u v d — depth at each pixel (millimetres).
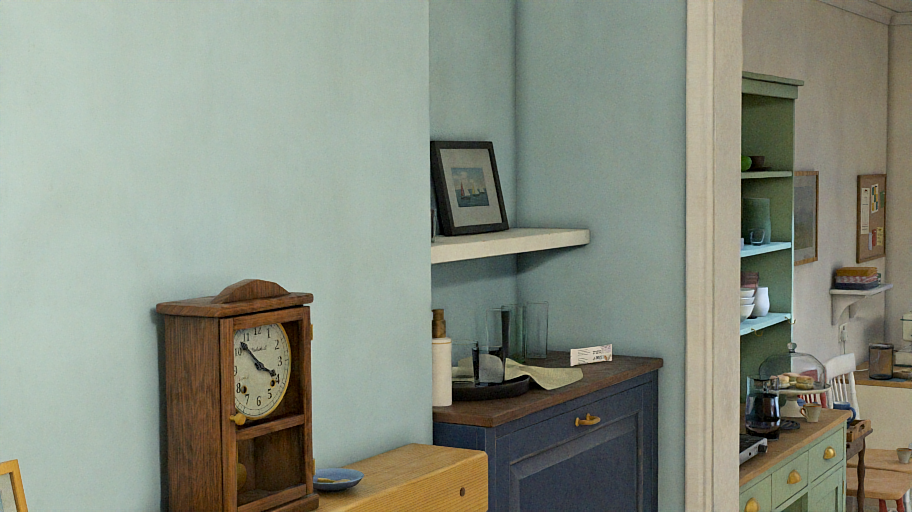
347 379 2628
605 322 3735
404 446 2787
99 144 2051
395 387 2776
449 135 3520
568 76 3744
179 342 2117
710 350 3575
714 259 3566
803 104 6219
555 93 3767
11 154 1907
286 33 2435
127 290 2110
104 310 2069
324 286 2555
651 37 3615
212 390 2090
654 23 3609
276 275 2429
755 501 4200
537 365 3539
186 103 2214
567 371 3426
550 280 3811
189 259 2230
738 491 3780
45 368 1971
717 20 3530
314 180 2519
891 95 7598
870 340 7422
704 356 3583
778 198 5214
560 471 3169
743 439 4417
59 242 1988
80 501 2038
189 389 2113
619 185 3688
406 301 2803
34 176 1944
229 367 2080
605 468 3389
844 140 6846
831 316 6729
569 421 3199
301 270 2492
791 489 4574
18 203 1920
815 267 6462
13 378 1921
